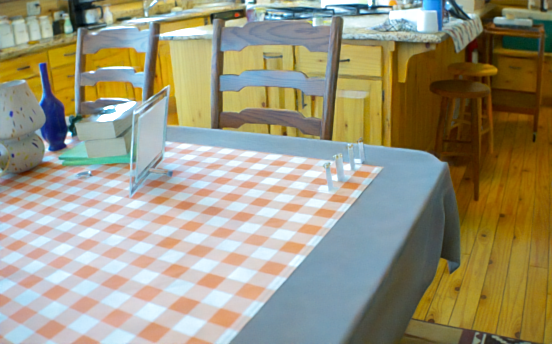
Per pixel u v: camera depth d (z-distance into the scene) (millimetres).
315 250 806
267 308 672
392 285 790
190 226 906
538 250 2152
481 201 2665
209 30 2782
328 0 4877
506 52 4410
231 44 1675
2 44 3369
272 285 720
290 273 747
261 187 1052
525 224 2388
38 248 851
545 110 4323
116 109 1303
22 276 764
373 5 3472
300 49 2435
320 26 1531
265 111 1662
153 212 968
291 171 1125
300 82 1585
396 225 855
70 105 3605
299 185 1050
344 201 966
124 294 713
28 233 908
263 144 1310
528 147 3422
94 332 632
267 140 1329
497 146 3469
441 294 1925
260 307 673
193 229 894
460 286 1964
